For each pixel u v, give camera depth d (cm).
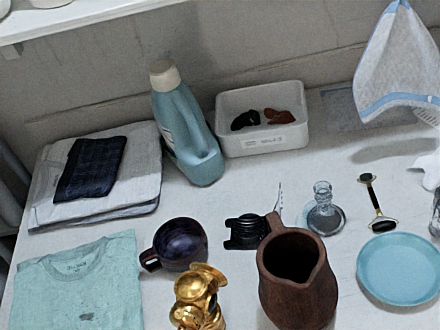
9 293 107.9
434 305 86.0
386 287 89.4
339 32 120.5
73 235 114.7
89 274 105.1
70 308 100.4
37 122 131.6
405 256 92.5
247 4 114.0
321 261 75.7
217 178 116.3
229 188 113.5
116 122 133.2
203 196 113.6
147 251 99.0
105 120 132.5
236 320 92.3
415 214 98.4
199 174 111.6
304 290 74.1
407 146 110.0
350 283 92.0
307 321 80.3
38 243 115.4
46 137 135.4
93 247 109.9
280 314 80.7
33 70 122.8
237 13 115.4
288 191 109.2
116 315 96.2
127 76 125.7
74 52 120.0
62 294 103.0
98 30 116.4
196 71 125.9
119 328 94.1
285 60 124.6
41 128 133.1
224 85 126.9
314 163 112.7
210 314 86.0
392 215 99.4
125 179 116.9
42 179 124.9
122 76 125.6
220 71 126.3
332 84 128.6
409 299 87.0
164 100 105.3
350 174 108.4
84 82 126.2
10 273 111.5
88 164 120.9
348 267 94.2
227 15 115.6
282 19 117.2
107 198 113.6
